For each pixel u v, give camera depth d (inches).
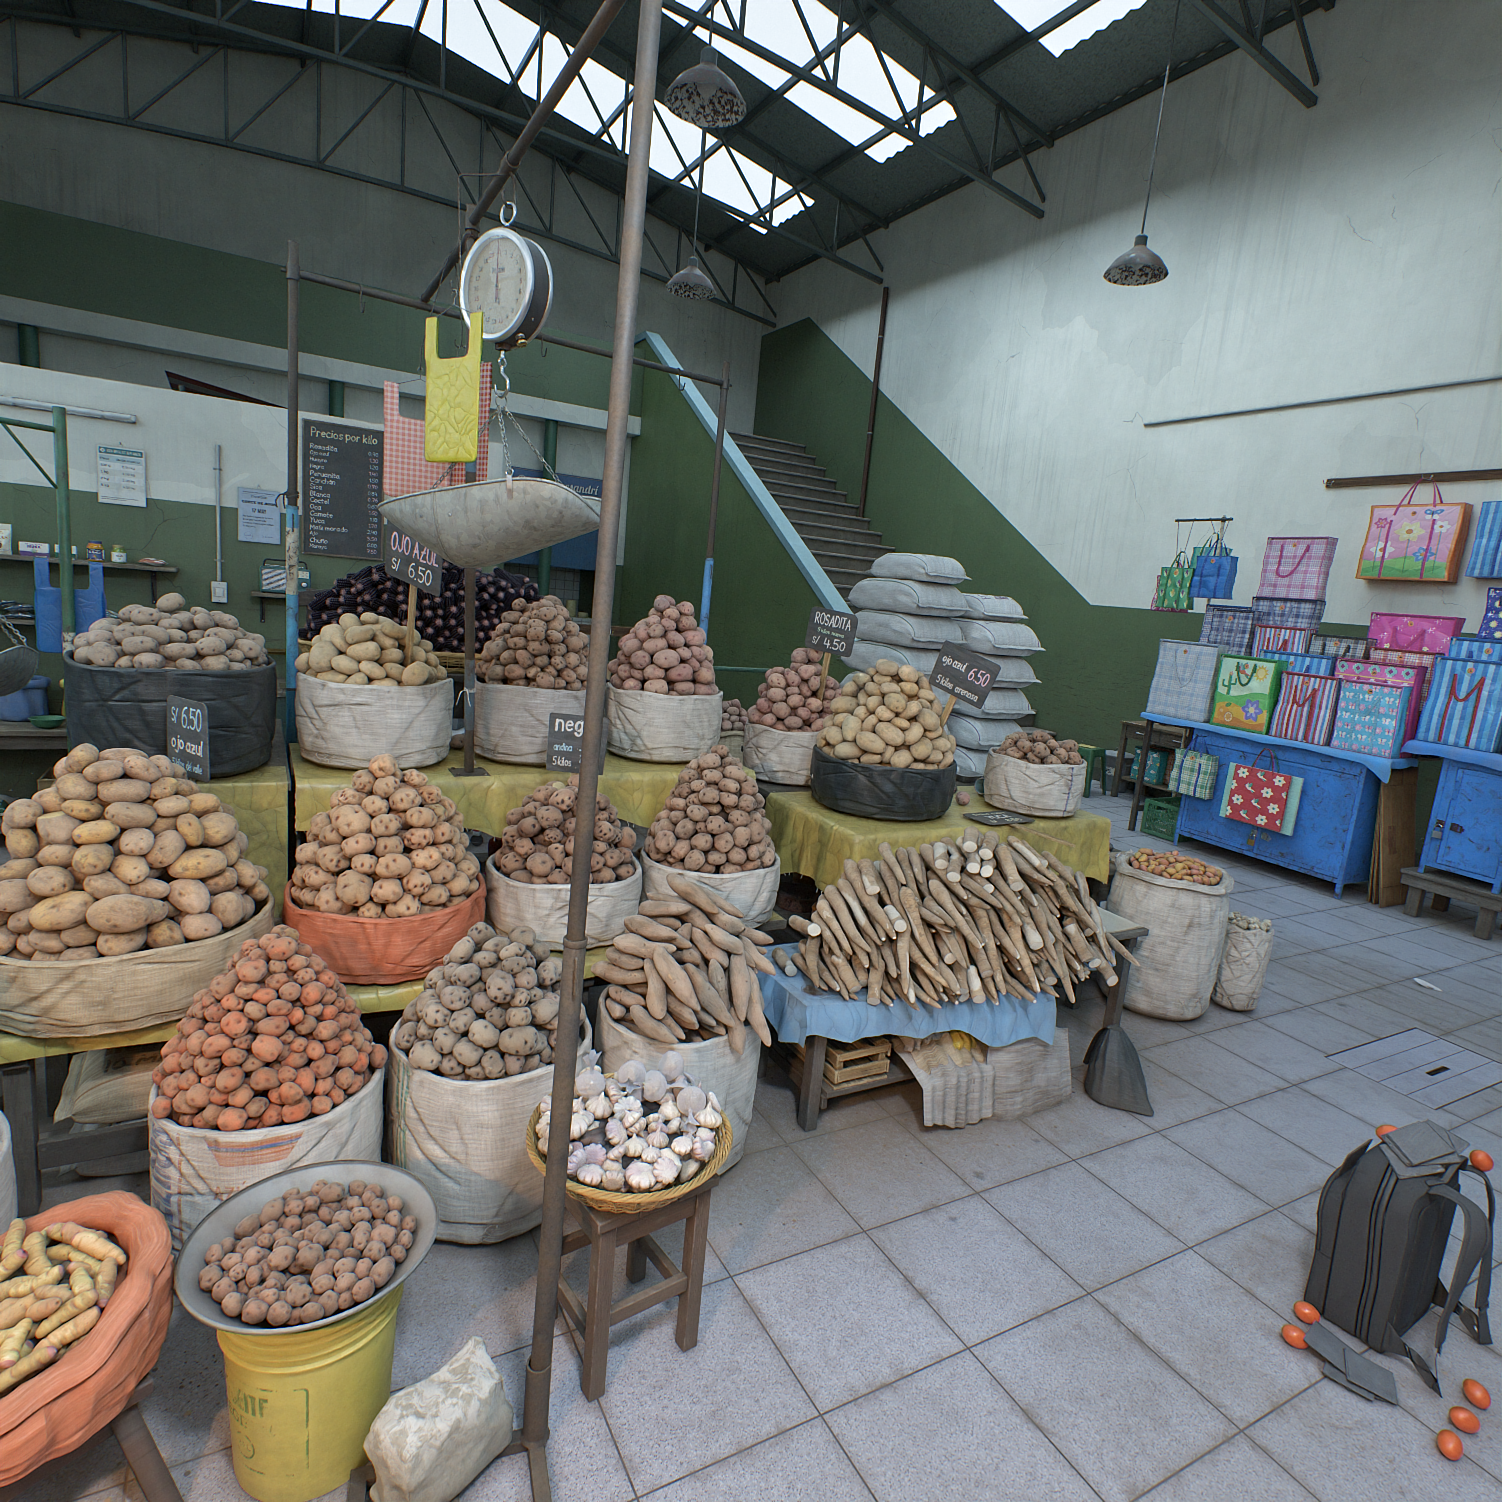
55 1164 83.18
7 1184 64.87
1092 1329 82.38
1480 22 252.22
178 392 188.69
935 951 108.95
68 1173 89.75
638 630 136.54
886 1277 86.32
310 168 467.65
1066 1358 78.87
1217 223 321.27
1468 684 209.61
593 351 137.83
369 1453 59.12
